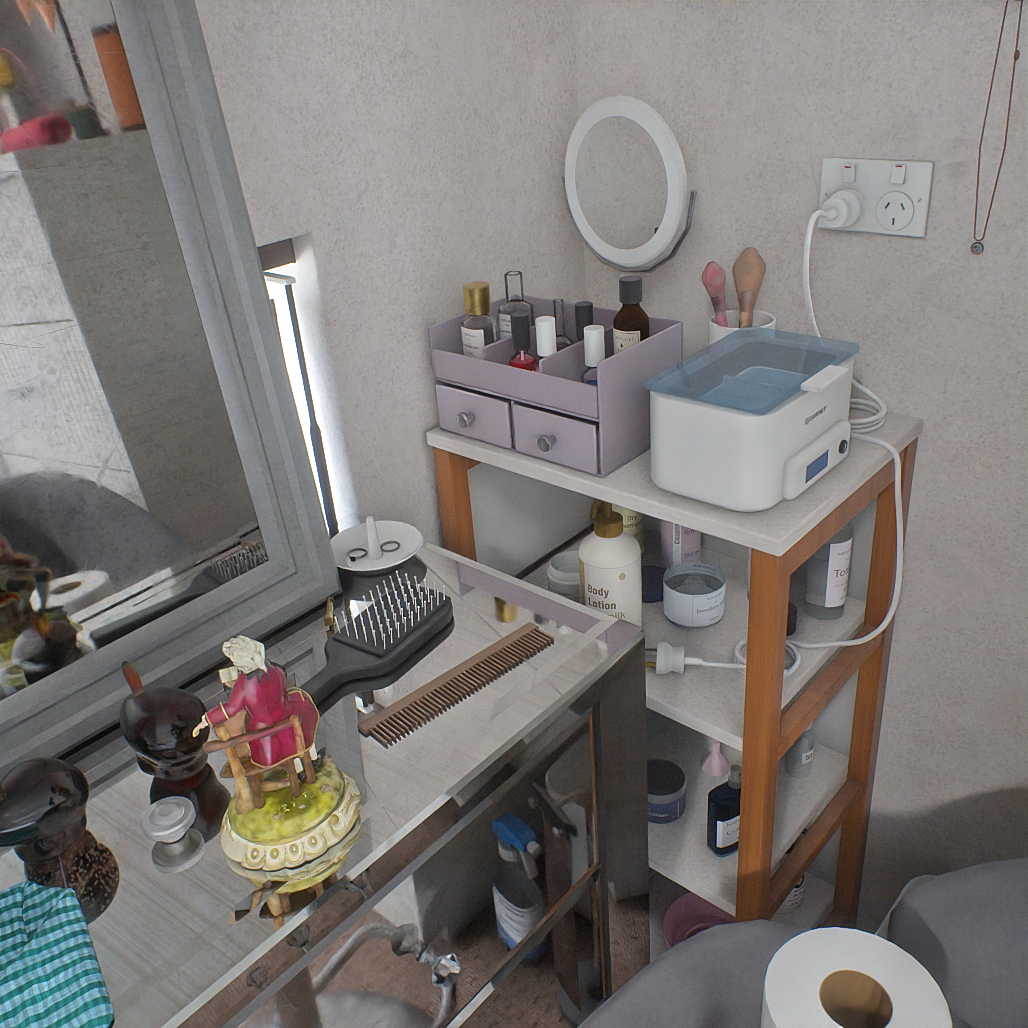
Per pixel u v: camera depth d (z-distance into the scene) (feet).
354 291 3.424
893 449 3.337
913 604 3.934
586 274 4.363
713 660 3.731
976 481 3.559
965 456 3.549
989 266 3.239
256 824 2.142
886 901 4.676
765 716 3.220
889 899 4.658
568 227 4.199
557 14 3.815
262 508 2.883
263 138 3.007
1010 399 3.365
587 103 4.008
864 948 2.113
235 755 2.084
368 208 3.375
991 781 4.025
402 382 3.709
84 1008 1.864
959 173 3.188
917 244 3.363
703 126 3.711
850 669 3.750
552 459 3.426
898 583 3.529
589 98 3.993
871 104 3.282
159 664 2.707
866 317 3.586
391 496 3.824
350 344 3.472
